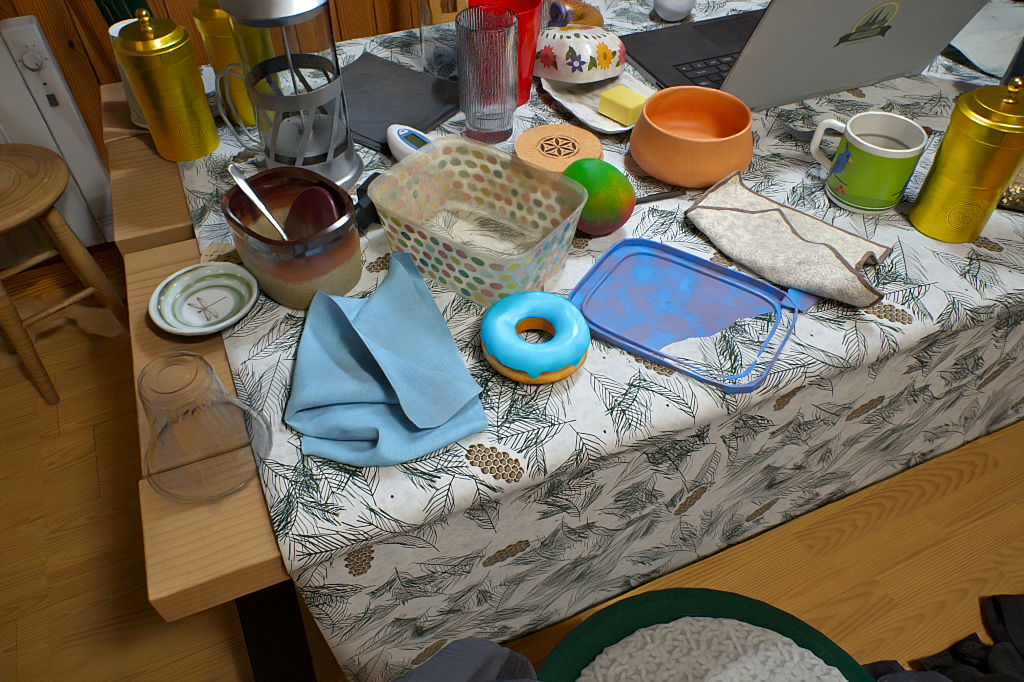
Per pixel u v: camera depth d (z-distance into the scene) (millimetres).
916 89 994
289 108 743
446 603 682
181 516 546
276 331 676
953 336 723
